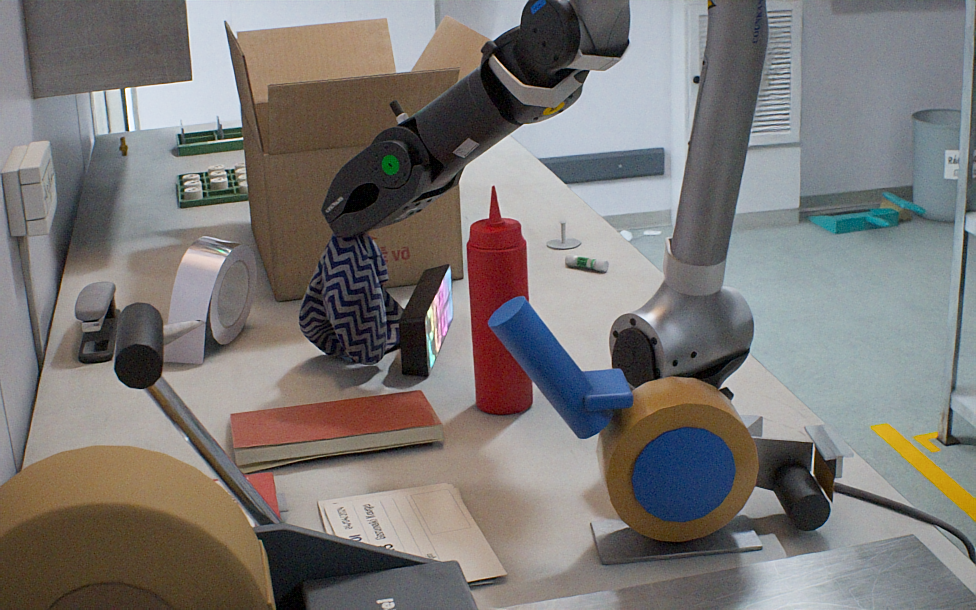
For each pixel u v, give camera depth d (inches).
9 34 56.73
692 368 42.77
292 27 70.43
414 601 30.01
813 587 31.99
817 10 170.29
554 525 40.88
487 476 44.08
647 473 37.80
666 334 41.82
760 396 48.97
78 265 66.93
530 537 40.26
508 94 45.79
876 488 41.97
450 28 67.94
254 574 26.82
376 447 45.79
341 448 45.34
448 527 40.52
